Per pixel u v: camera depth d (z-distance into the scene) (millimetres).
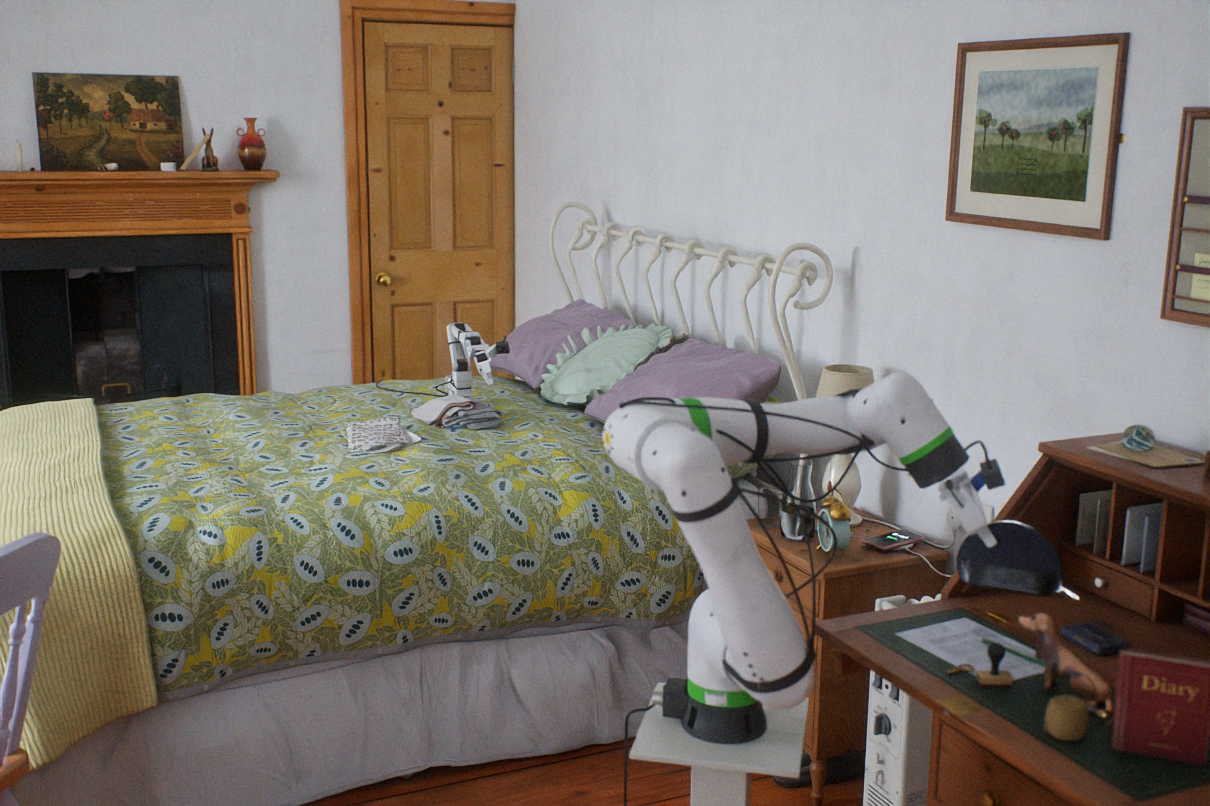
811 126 3650
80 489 3131
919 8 3190
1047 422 2903
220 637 2978
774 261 3703
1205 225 2468
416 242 5672
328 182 5461
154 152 5114
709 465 2001
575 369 4130
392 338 5714
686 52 4272
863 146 3438
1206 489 2262
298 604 3024
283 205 5404
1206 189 2460
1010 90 2918
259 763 3099
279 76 5296
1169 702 1885
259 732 3085
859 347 3524
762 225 3927
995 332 3032
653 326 4284
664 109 4444
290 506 3145
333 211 5494
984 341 3069
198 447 3566
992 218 2998
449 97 5601
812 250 3459
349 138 5439
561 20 5183
